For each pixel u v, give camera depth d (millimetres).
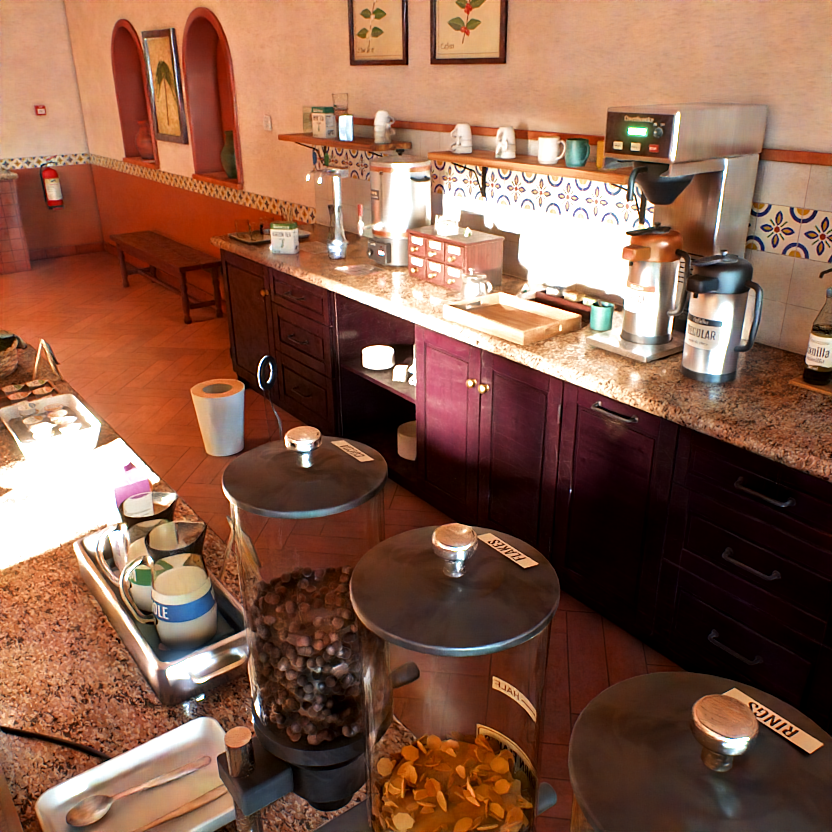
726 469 2144
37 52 7618
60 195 7997
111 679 1232
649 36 2737
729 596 2240
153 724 1147
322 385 3895
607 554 2595
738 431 2050
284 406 4521
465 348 2917
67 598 1422
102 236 8514
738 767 381
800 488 1990
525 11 3144
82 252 8433
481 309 3052
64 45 7735
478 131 3496
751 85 2496
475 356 2882
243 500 634
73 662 1268
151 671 1176
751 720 370
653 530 2406
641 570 2500
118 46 6830
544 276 3410
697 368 2355
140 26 6277
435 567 536
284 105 4811
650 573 2460
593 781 381
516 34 3211
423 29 3647
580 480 2610
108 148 7651
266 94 4952
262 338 4325
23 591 1443
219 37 5213
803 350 2566
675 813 360
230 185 5577
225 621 1306
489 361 2826
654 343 2569
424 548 559
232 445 4001
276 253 4044
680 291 2643
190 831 946
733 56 2519
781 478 2016
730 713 374
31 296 6879
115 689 1212
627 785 376
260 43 4854
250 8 4844
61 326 6065
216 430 3933
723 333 2288
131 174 7300
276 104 4884
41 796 993
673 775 378
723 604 2264
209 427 3930
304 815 1005
